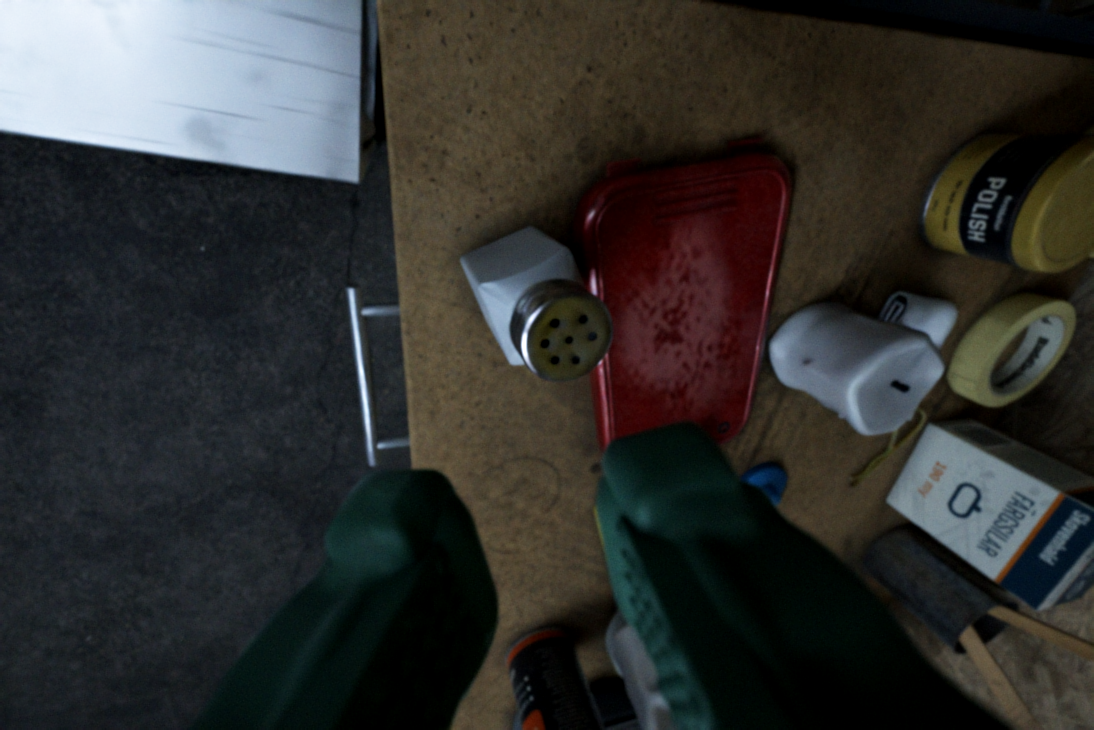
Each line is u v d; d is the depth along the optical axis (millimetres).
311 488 1327
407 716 52
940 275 361
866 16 306
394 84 209
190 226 971
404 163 224
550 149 240
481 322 271
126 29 207
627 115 243
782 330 333
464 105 220
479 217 245
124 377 1063
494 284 198
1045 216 265
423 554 61
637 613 62
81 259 944
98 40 206
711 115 255
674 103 247
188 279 1013
